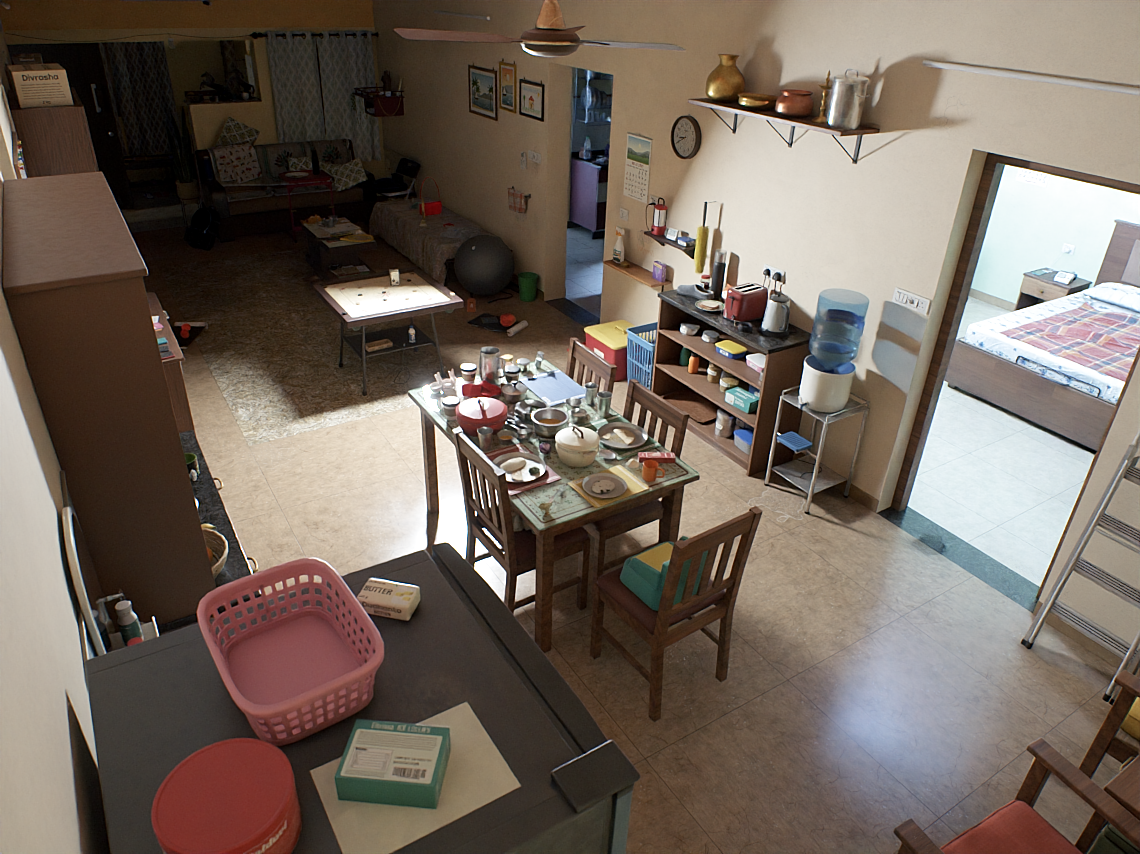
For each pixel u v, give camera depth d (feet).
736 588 10.829
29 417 5.825
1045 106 11.046
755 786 10.086
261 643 4.445
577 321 23.444
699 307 16.645
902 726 10.992
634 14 17.970
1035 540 14.886
